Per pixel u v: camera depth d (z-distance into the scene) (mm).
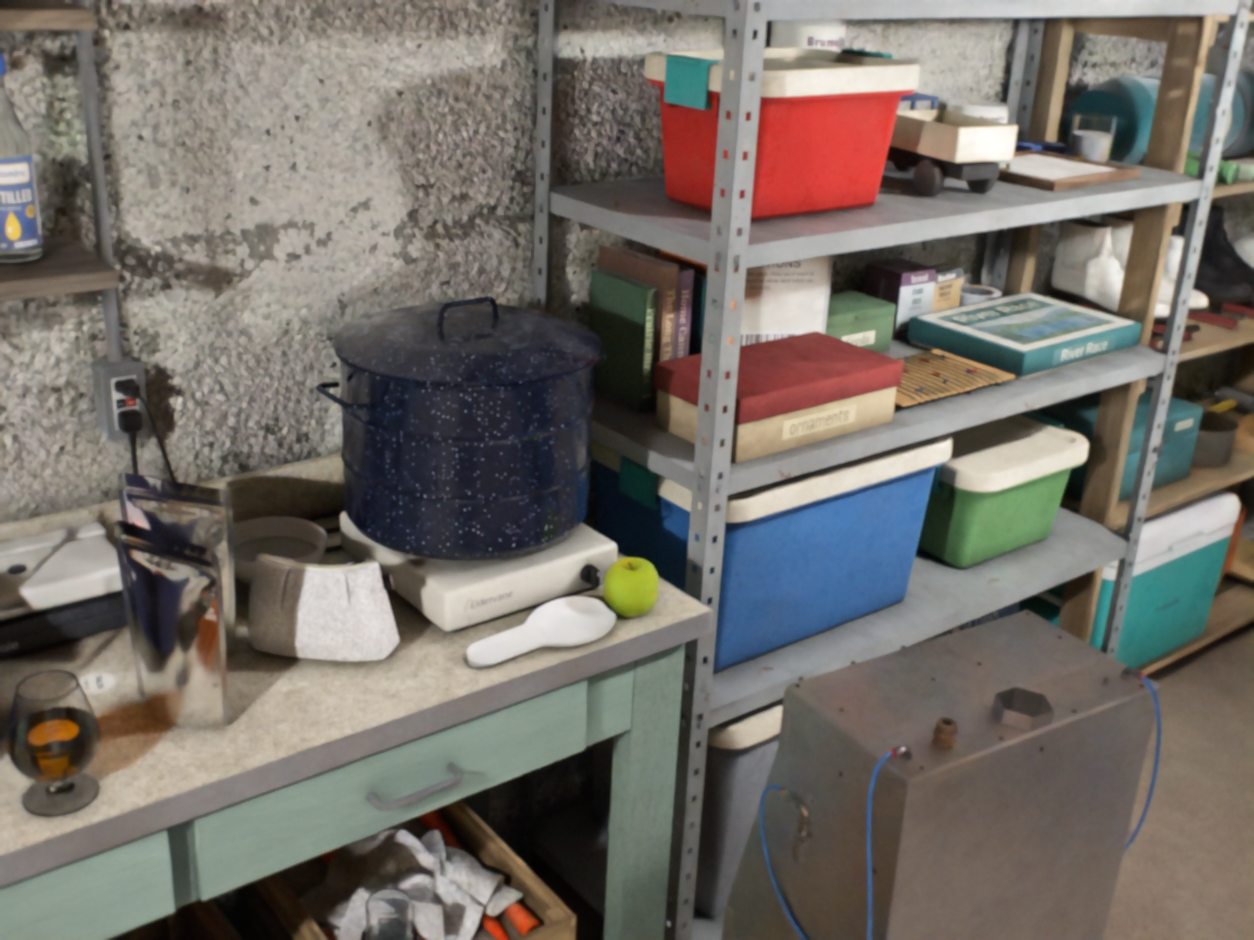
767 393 2005
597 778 2588
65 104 1717
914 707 1708
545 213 2152
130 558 1522
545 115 2101
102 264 1605
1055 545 2755
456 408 1684
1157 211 2656
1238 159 3104
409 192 2054
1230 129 2952
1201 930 2576
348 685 1645
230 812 1491
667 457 2030
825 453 2095
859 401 2147
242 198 1899
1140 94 2767
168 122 1801
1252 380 3773
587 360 1766
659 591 1909
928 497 2411
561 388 1739
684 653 2080
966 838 1666
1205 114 2875
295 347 2018
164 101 1790
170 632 1511
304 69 1893
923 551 2701
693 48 2295
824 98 1934
